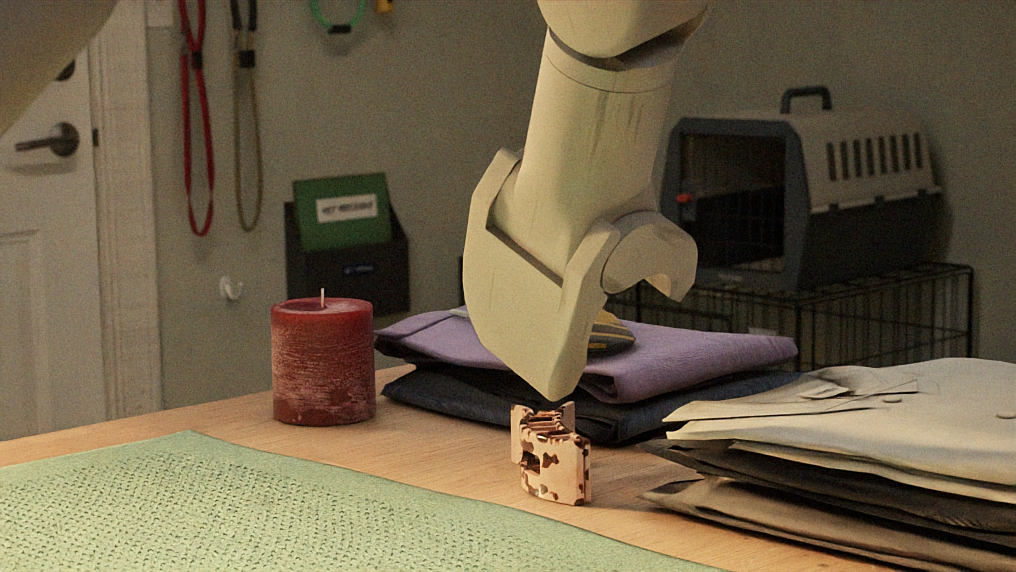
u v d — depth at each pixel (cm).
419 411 127.2
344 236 382.6
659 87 86.5
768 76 406.2
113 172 345.5
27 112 332.7
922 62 376.8
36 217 336.8
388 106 391.9
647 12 81.5
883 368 114.3
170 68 353.3
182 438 118.0
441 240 406.4
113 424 124.5
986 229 370.4
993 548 87.2
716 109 418.2
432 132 401.3
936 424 97.0
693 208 349.3
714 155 363.3
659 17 82.6
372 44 387.1
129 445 116.3
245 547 94.5
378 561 91.8
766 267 363.2
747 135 339.2
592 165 88.3
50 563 92.3
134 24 344.6
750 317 418.2
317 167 380.4
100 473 109.9
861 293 342.8
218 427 123.2
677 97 426.4
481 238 94.8
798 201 333.3
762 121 336.5
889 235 357.5
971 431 95.7
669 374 116.4
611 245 90.1
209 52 359.1
